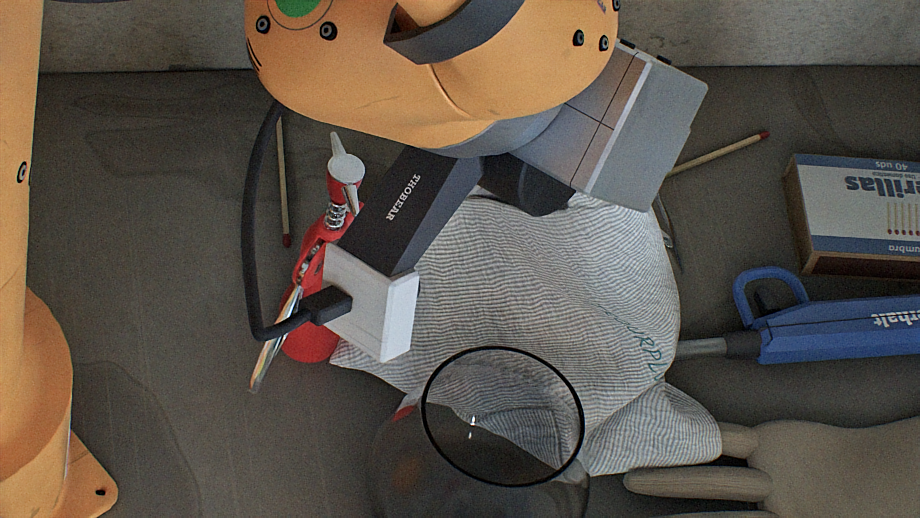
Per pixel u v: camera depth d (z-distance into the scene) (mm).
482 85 721
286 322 823
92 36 1126
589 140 813
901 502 1047
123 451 1017
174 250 1089
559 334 1057
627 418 1042
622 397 1035
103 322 1057
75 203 1096
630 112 808
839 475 1052
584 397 1029
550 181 847
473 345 1048
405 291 829
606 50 736
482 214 1062
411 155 839
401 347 844
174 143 1129
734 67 1228
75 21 1115
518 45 705
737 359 1108
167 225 1097
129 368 1044
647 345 1038
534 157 825
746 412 1090
